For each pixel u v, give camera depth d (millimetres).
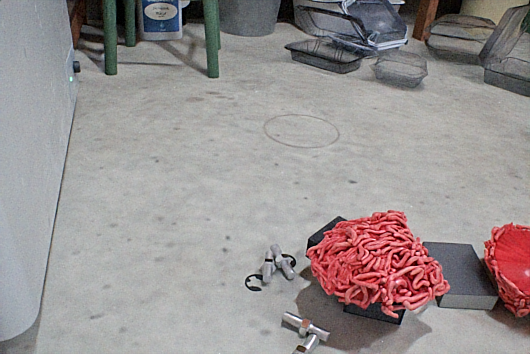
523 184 805
